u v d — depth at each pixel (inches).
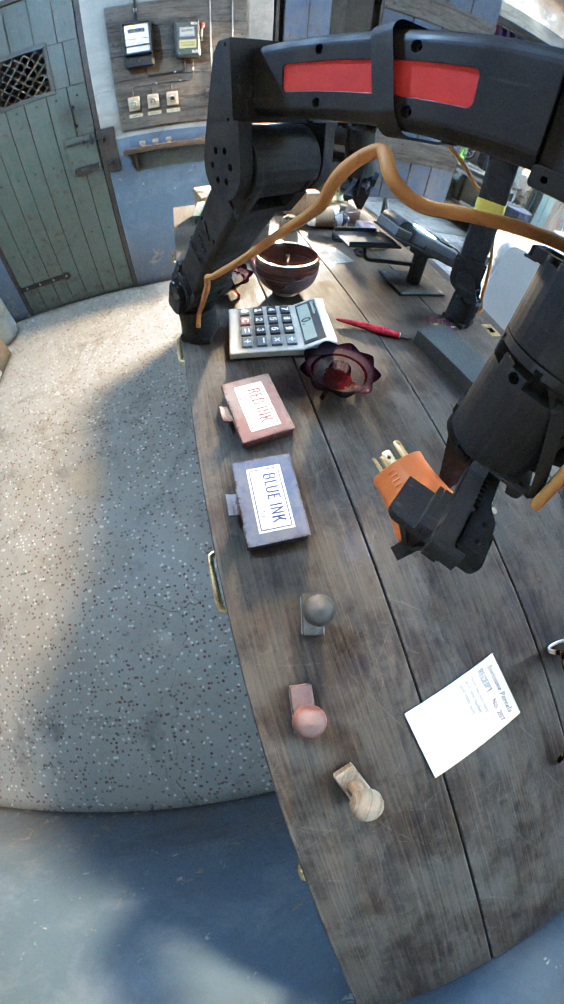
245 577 13.35
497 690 11.04
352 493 15.50
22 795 26.20
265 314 21.00
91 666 37.81
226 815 26.64
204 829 23.74
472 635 12.35
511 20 32.65
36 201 50.94
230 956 7.21
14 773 27.69
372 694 11.20
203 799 30.40
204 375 18.77
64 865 14.97
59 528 47.32
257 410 16.80
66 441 55.52
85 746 32.04
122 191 57.65
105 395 61.27
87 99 36.39
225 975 5.75
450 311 22.62
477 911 5.64
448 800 8.81
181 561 46.48
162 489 51.93
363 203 21.71
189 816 26.94
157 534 48.22
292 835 8.25
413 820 8.47
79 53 27.17
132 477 52.67
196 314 18.10
